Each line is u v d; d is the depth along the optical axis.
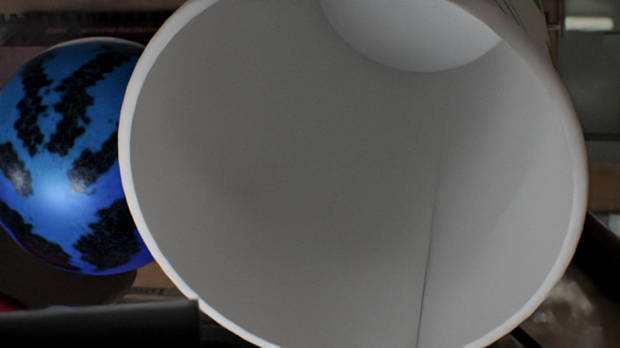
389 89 0.296
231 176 0.243
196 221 0.228
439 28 0.297
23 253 0.340
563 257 0.200
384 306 0.232
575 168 0.192
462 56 0.299
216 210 0.234
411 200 0.259
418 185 0.263
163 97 0.216
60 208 0.279
